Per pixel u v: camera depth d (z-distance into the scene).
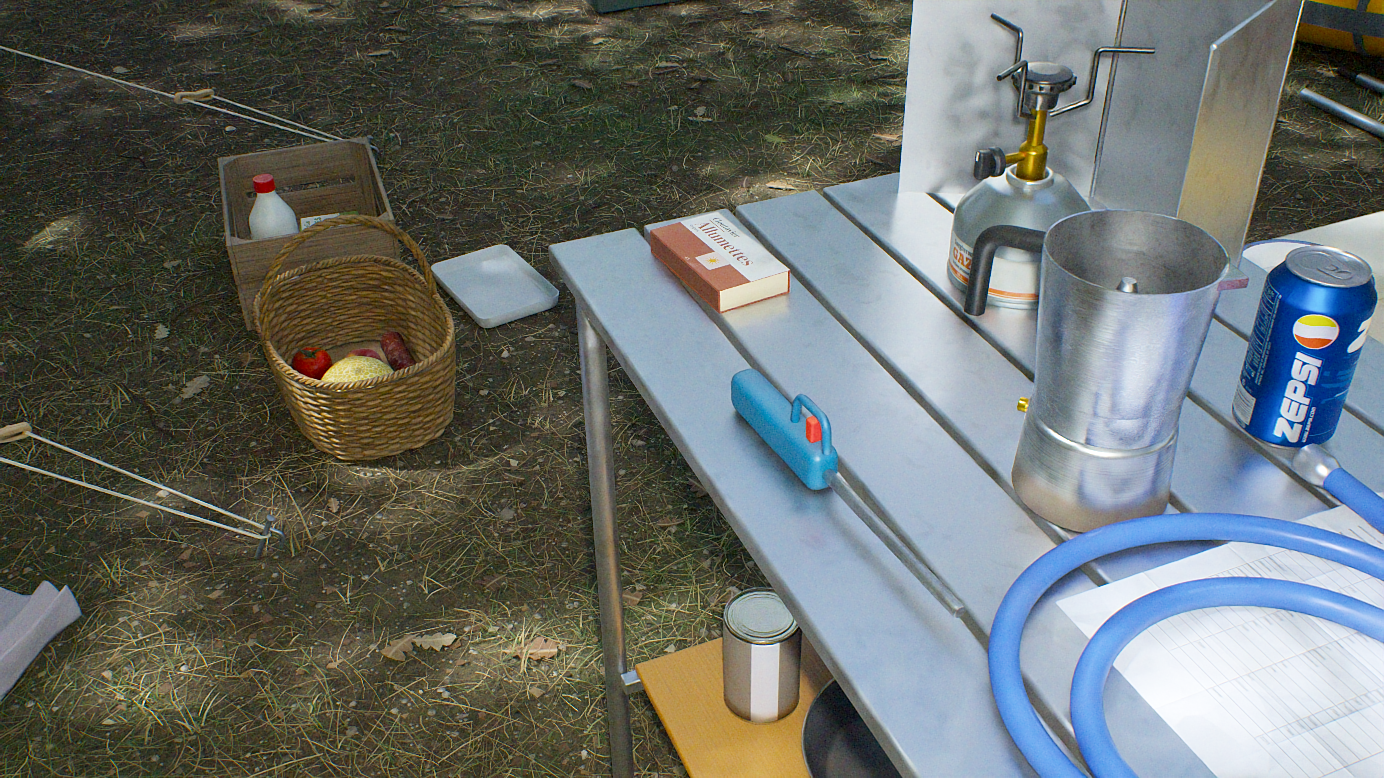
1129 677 0.683
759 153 3.077
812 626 0.720
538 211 2.853
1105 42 1.058
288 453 2.157
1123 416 0.729
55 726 1.685
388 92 3.425
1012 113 1.099
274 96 3.415
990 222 0.969
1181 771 0.634
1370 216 1.311
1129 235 0.763
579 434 2.185
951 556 0.763
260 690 1.734
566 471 2.105
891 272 1.034
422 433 2.138
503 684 1.732
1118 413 0.728
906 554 0.737
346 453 2.110
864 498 0.820
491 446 2.155
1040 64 0.941
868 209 1.123
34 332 2.481
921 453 0.843
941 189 1.144
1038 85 0.920
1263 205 2.814
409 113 3.310
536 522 2.004
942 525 0.785
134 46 3.736
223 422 2.231
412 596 1.875
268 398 2.283
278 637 1.812
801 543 0.774
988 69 1.079
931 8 1.055
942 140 1.118
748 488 0.817
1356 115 3.118
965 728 0.658
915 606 0.730
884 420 0.873
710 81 3.448
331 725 1.683
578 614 1.840
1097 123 1.097
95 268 2.681
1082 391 0.729
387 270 2.348
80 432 2.215
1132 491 0.758
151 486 2.092
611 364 2.355
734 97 3.355
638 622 1.824
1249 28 0.806
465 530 1.991
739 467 0.835
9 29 3.882
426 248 2.721
